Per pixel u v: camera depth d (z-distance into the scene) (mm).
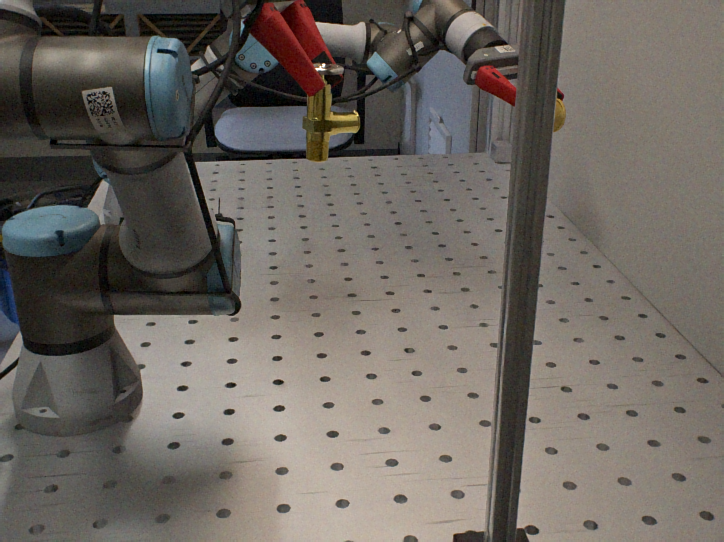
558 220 1374
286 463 783
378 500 735
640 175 1105
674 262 1023
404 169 1633
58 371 809
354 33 1274
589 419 849
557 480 760
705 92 933
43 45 589
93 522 710
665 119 1029
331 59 758
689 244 984
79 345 810
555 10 479
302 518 714
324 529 701
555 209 1423
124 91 581
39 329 797
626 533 697
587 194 1293
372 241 1290
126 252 749
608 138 1203
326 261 1219
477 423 842
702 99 940
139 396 875
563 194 1399
